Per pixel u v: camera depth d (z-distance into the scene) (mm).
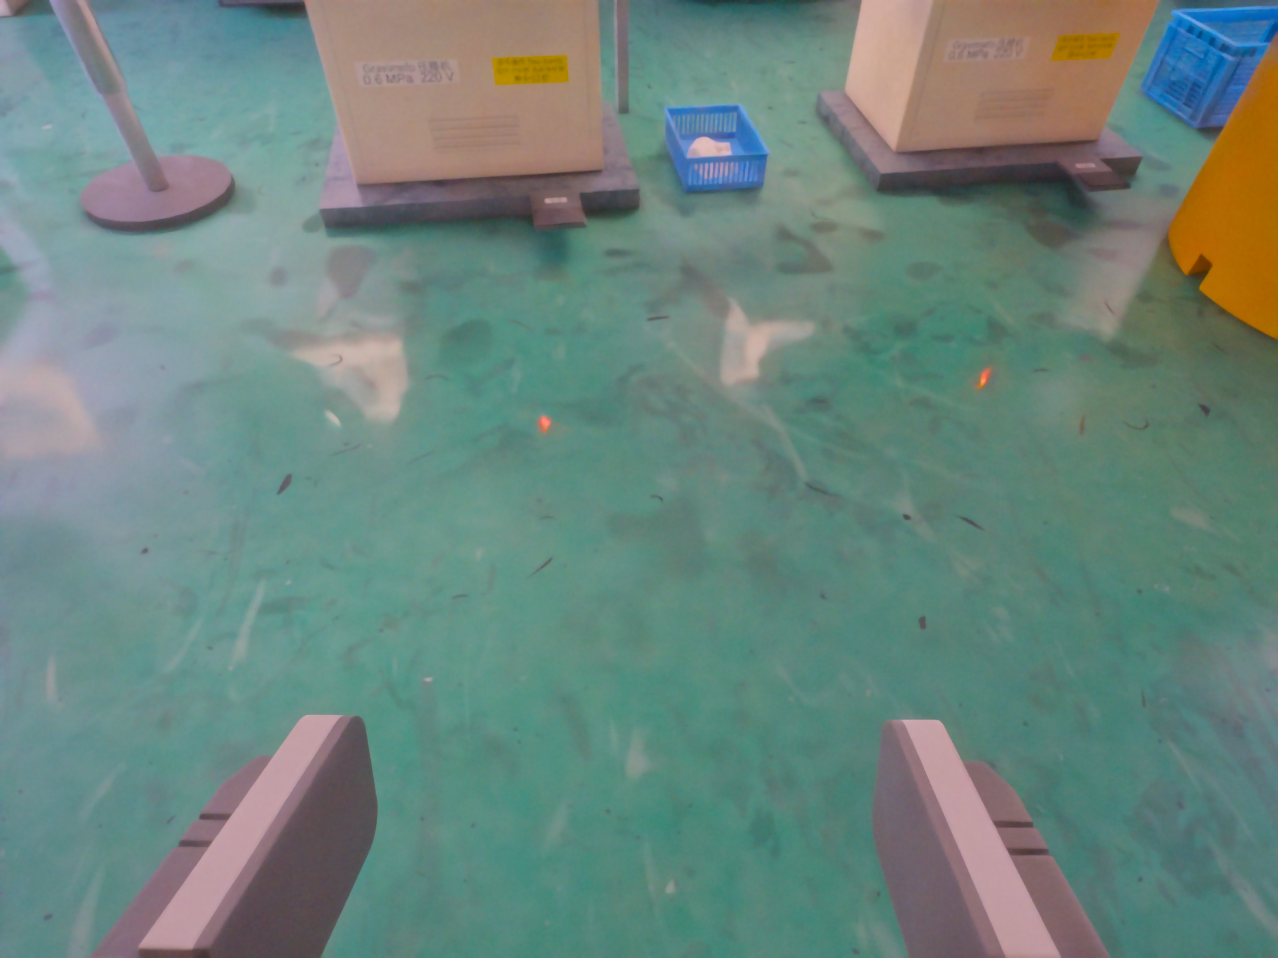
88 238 2140
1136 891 1099
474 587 1410
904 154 2493
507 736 1224
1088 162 2463
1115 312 2043
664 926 1053
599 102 2211
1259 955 1051
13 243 2113
